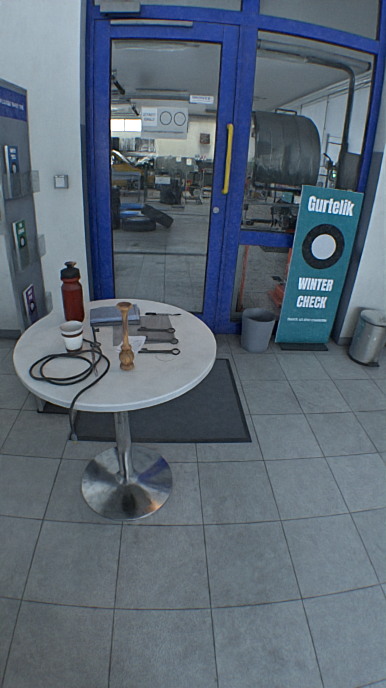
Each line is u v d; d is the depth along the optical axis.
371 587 0.994
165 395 0.832
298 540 1.190
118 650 0.826
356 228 2.131
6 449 1.518
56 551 1.106
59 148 1.827
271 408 1.907
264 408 1.905
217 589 1.023
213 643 0.860
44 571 1.031
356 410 1.901
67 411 1.771
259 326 2.312
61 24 1.467
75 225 2.070
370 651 0.794
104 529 1.210
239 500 1.361
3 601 0.910
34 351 0.974
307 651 0.823
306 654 0.814
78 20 1.464
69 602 0.946
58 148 1.827
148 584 1.030
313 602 0.968
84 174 1.982
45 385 0.835
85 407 0.786
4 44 1.487
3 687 0.670
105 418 1.766
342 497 1.365
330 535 1.202
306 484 1.435
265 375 2.199
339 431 1.743
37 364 0.915
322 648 0.826
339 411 1.892
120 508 1.285
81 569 1.056
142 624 0.906
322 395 2.026
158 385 0.864
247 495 1.384
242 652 0.833
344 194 2.016
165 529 1.229
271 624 0.910
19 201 1.368
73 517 1.243
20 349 0.979
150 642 0.856
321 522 1.258
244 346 2.467
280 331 2.516
